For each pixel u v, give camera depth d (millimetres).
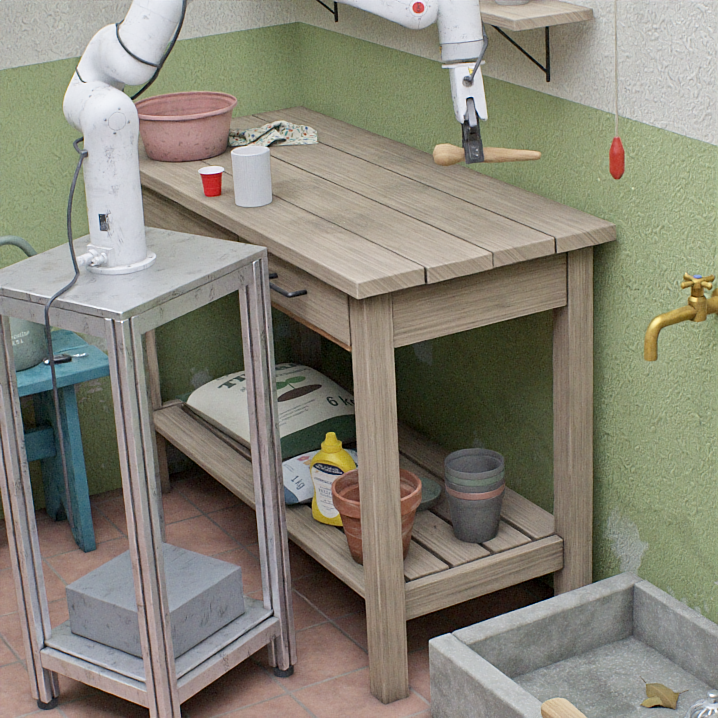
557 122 3317
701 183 2985
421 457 3830
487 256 3077
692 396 3142
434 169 3602
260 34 4096
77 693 3394
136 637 3210
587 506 3420
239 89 4112
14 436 3145
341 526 3542
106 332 2880
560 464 3393
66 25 3850
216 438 3976
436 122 3699
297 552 3915
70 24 3854
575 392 3317
